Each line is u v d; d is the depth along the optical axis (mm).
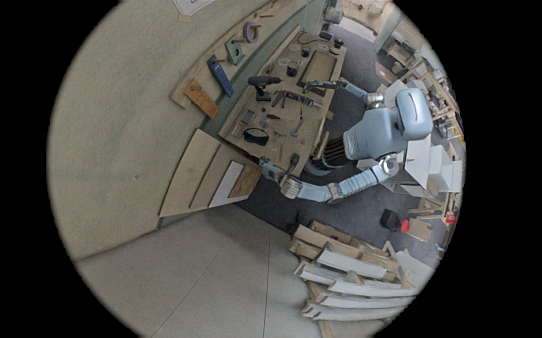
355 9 1435
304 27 999
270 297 452
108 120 178
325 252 646
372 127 424
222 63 450
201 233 752
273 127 788
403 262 815
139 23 109
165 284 289
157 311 165
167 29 179
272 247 1012
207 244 680
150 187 413
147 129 310
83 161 137
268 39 616
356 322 246
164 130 378
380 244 1230
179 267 411
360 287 304
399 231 1180
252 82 621
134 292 173
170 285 298
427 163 541
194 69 336
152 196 440
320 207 1492
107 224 232
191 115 470
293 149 753
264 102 811
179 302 248
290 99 798
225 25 318
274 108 804
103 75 116
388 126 340
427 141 558
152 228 493
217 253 647
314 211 1497
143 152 329
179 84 323
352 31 1794
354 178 463
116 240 272
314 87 768
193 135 528
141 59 179
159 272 323
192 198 699
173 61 265
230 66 506
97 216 192
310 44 850
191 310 240
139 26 115
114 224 263
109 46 88
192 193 684
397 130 317
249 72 681
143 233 432
